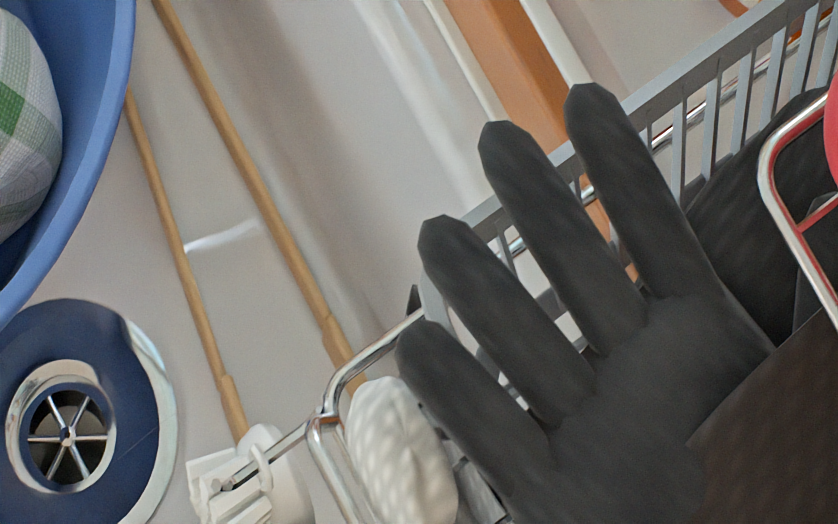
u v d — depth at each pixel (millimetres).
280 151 1087
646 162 669
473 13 868
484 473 650
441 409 652
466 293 658
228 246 1076
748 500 634
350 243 1055
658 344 650
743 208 690
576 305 659
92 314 1063
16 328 1057
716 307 656
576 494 643
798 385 643
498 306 658
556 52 825
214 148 1090
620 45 850
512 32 850
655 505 637
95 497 1039
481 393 652
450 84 889
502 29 851
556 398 652
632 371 650
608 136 669
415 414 699
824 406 644
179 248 1050
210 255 1074
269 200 1062
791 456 637
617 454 644
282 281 1073
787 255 679
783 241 682
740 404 641
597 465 644
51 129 1009
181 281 1060
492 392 652
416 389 657
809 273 615
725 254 681
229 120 1073
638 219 662
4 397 1048
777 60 742
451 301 664
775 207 620
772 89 753
